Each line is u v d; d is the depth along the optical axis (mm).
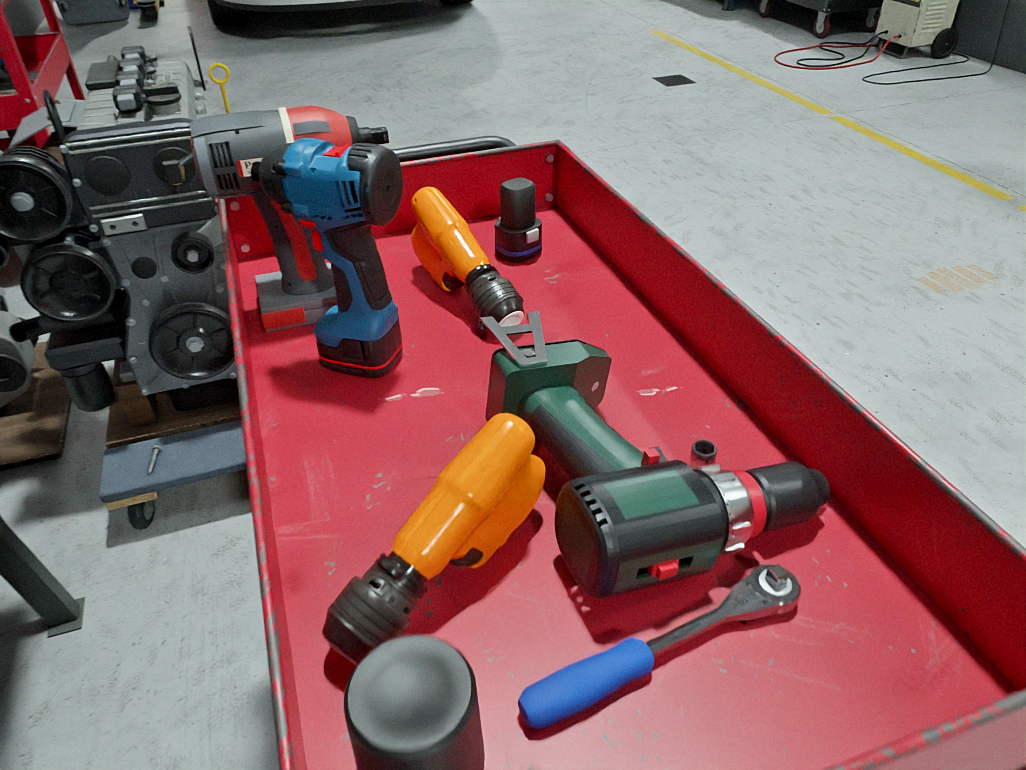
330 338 684
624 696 450
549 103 3617
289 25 4982
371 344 675
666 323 766
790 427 607
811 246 2436
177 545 1505
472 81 3921
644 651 452
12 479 1663
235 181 685
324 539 551
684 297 724
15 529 1547
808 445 590
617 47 4390
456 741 276
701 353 716
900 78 3818
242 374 567
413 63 4209
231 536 1521
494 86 3846
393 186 614
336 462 614
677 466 507
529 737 432
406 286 834
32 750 1184
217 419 1604
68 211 1221
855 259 2363
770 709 442
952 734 343
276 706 359
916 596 502
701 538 475
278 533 556
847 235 2491
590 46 4419
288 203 615
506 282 740
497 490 485
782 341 588
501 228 855
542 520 561
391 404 672
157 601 1400
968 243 2431
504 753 425
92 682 1273
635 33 4637
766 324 606
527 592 511
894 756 335
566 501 492
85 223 1307
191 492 1620
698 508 478
